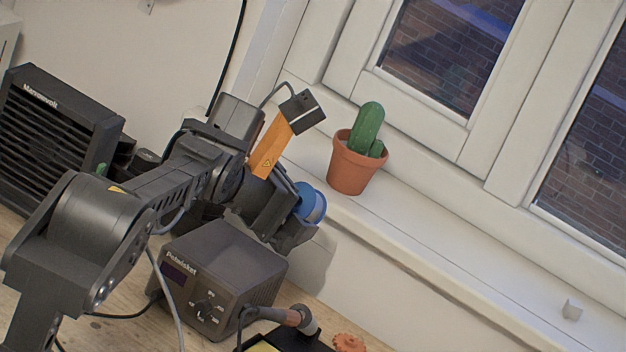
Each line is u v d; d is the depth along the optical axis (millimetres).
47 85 1976
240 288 1890
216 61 2121
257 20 2075
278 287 2002
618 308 2064
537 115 2054
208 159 1648
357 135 2047
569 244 2076
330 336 2040
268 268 1958
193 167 1607
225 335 1921
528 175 2081
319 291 2130
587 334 1985
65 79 2254
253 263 1955
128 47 2187
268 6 2076
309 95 1780
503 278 2034
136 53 2182
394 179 2175
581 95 2037
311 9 2180
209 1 2104
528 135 2067
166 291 1371
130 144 2155
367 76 2180
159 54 2164
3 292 1846
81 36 2222
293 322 1877
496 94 2093
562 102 2033
